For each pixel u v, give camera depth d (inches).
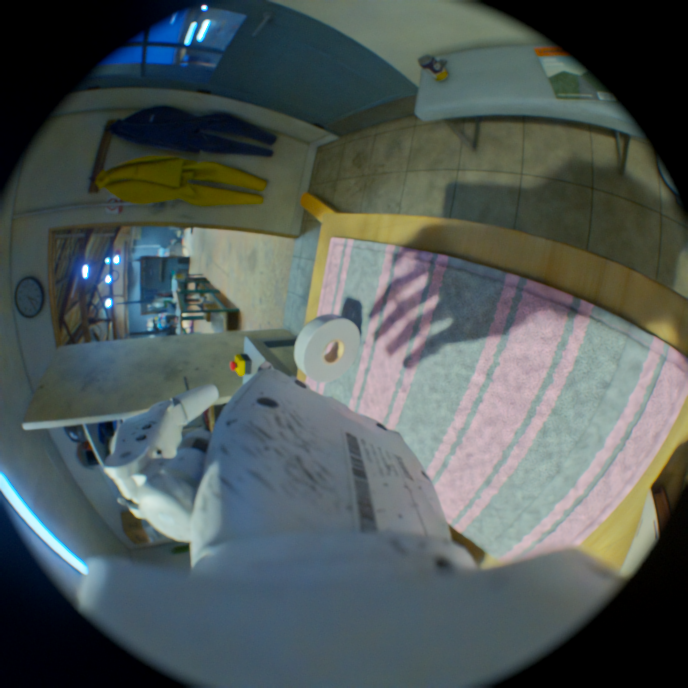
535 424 5.95
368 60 24.50
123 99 24.54
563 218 25.36
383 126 48.68
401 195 48.98
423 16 11.01
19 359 31.68
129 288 429.00
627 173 13.43
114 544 62.73
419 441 9.47
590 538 3.74
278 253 95.07
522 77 12.20
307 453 2.05
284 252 91.14
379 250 10.25
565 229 25.57
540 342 5.80
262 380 3.24
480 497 7.31
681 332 2.13
